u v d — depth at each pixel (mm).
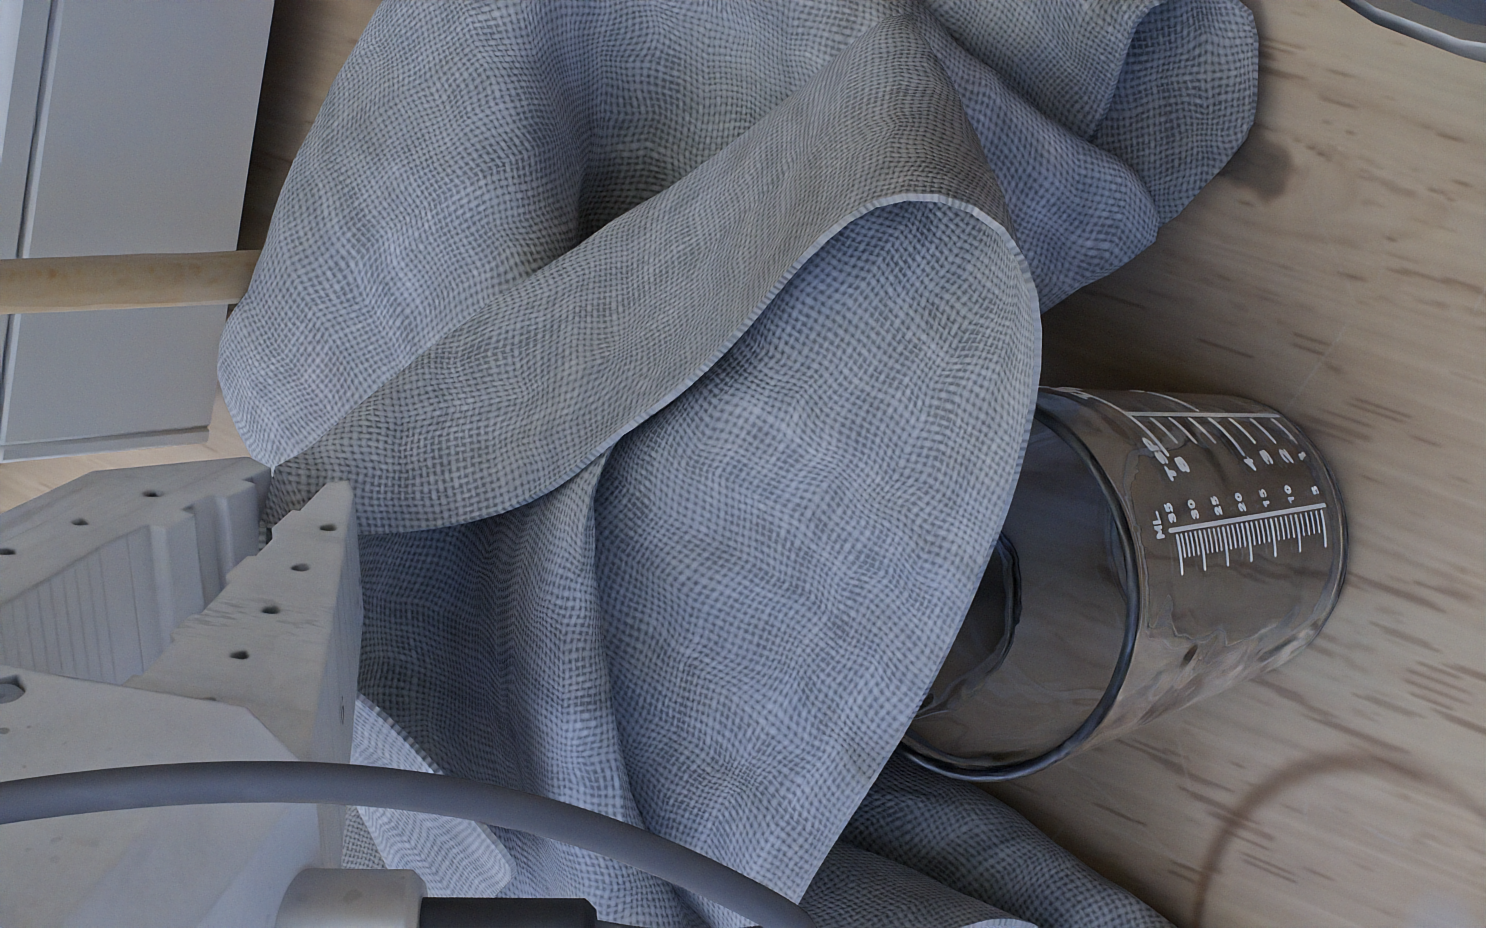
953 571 307
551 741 325
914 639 312
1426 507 332
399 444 334
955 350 308
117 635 314
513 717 337
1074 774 364
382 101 371
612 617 333
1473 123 325
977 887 357
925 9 359
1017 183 337
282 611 297
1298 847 346
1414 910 337
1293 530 325
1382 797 338
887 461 311
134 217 415
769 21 366
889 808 361
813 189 311
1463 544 330
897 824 360
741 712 325
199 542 322
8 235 399
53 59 396
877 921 337
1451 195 327
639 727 332
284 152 442
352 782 228
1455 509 330
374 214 371
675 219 338
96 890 241
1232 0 337
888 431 311
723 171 337
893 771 365
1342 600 340
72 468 478
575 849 325
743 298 314
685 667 329
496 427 334
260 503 330
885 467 312
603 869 324
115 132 408
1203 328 349
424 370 340
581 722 323
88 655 310
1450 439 330
